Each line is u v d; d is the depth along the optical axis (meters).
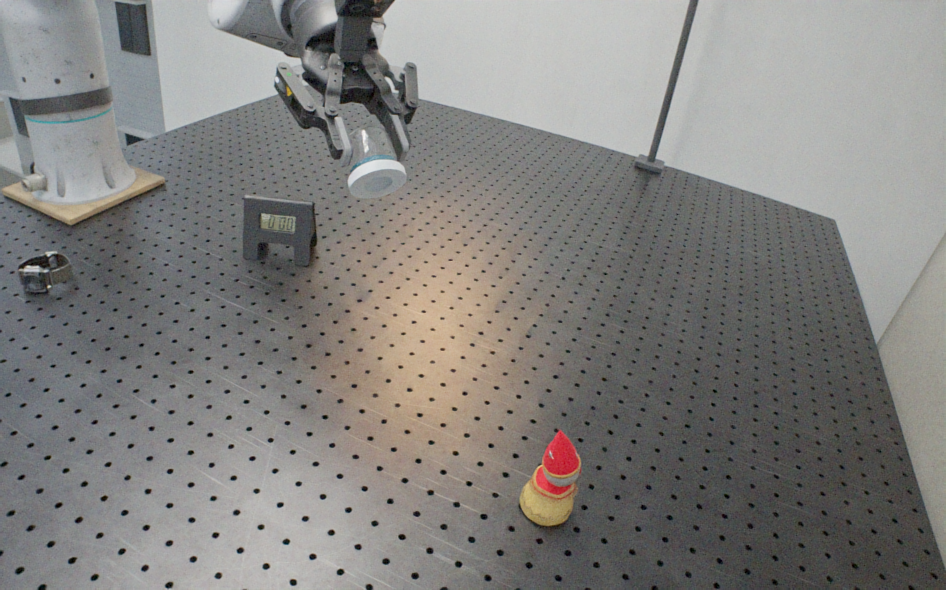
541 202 1.003
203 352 0.590
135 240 0.751
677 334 0.724
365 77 0.511
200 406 0.529
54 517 0.409
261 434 0.513
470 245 0.846
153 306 0.641
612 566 0.443
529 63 1.344
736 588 0.433
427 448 0.526
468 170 1.082
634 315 0.748
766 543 0.472
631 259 0.874
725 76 1.169
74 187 0.786
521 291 0.762
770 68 1.121
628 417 0.589
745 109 1.182
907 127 1.053
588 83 1.307
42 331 0.579
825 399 0.648
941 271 1.072
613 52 1.249
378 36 0.723
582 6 1.229
